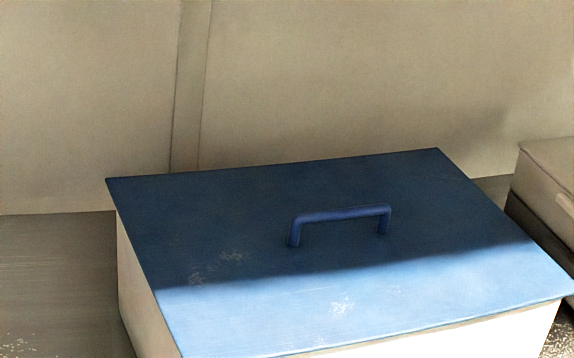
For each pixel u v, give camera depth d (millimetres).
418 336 855
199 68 1303
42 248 1160
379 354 845
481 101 1501
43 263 1131
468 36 1445
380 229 981
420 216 1026
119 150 1309
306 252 938
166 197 1002
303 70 1365
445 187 1091
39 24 1203
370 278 907
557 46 1517
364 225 997
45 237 1184
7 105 1227
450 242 982
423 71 1439
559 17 1496
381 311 858
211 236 944
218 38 1300
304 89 1377
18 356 959
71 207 1315
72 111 1263
